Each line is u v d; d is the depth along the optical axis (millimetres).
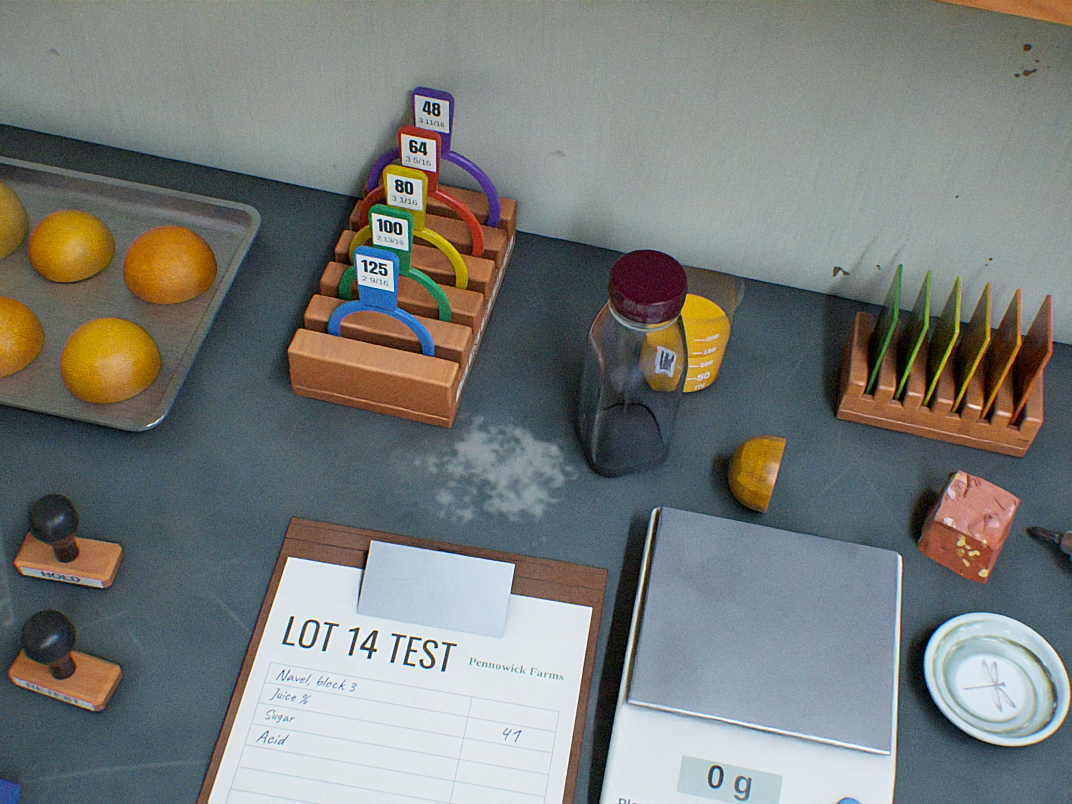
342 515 962
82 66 1116
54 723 852
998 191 1007
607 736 871
